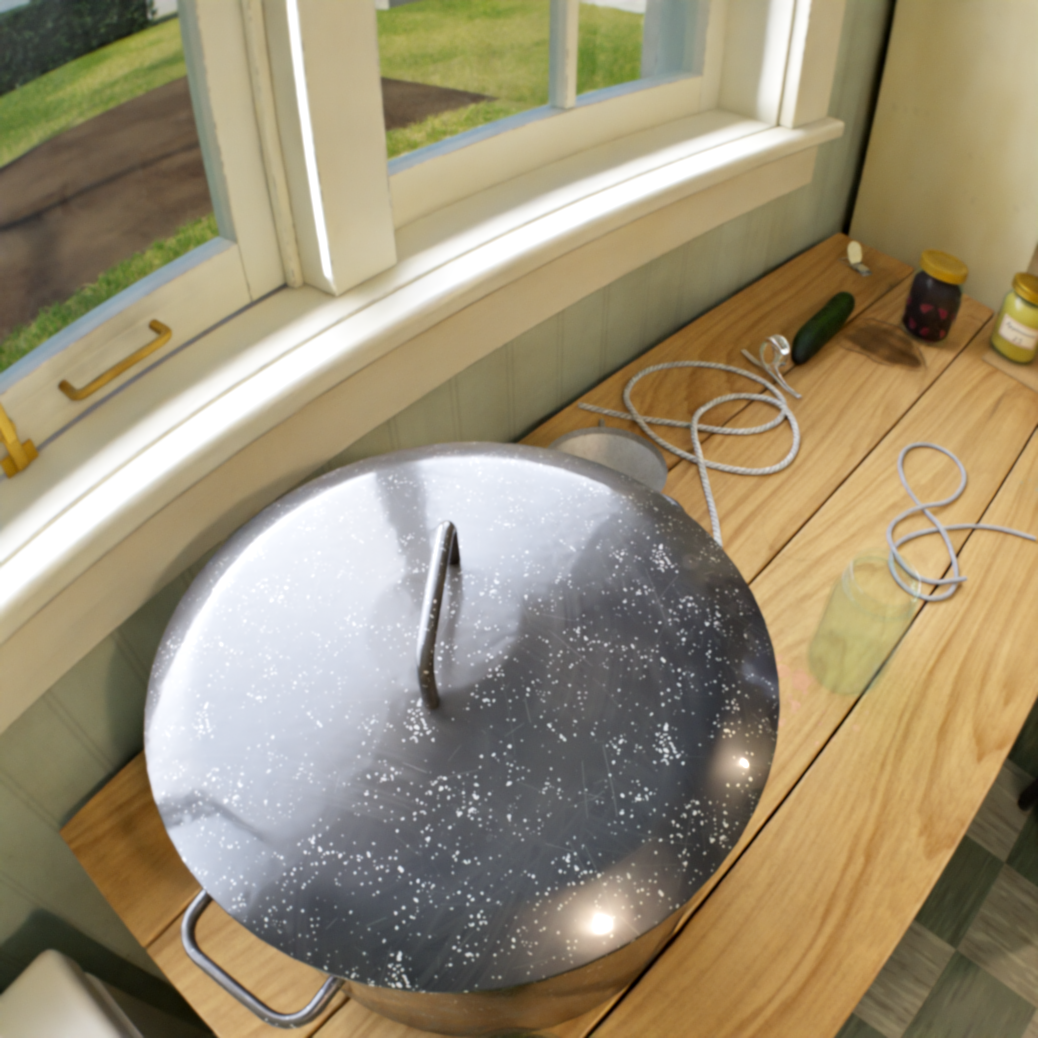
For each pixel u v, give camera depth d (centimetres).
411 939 37.3
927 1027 139.6
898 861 66.0
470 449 54.6
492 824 39.2
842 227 130.5
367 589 45.0
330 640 43.4
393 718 41.0
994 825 162.1
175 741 42.2
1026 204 101.2
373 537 47.7
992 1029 138.6
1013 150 95.7
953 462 92.4
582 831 39.5
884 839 67.0
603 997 55.5
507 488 50.8
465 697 41.5
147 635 66.1
